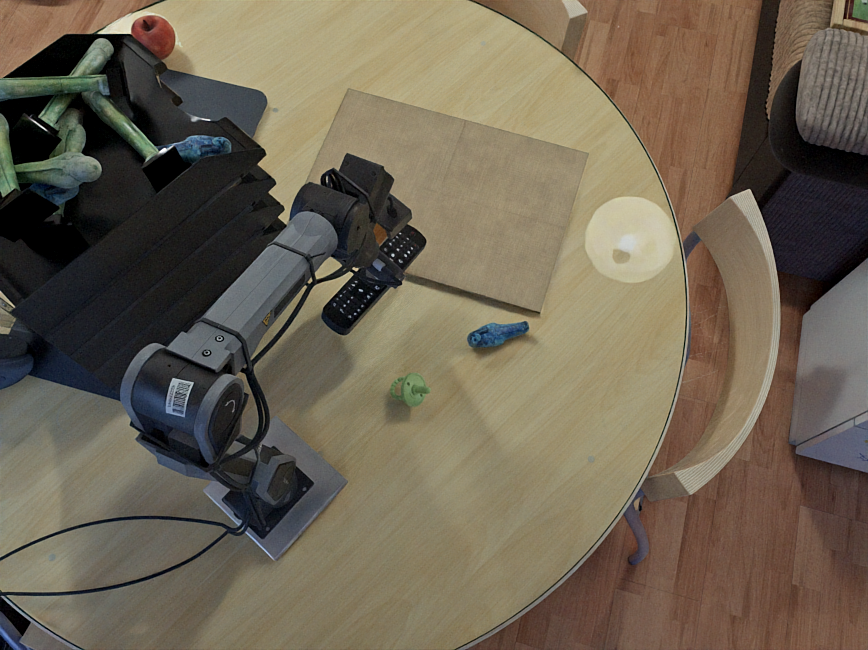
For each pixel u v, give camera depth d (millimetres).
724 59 2225
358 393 1086
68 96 869
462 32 1320
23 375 1077
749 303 1161
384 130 1234
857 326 1609
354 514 1024
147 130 902
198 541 1013
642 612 1679
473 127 1235
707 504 1763
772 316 1100
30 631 1253
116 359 956
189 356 629
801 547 1726
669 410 1072
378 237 948
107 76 858
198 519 1004
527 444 1057
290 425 1069
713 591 1694
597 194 1200
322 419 1072
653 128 2140
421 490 1035
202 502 1032
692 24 2273
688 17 2283
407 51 1306
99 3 2324
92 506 1031
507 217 1174
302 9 1342
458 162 1211
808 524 1744
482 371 1096
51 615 981
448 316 1127
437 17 1332
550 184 1194
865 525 1742
